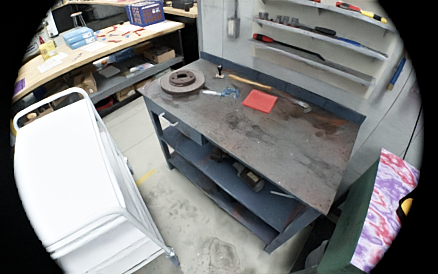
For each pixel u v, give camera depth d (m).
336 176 0.660
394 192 0.579
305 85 0.986
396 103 0.710
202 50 1.364
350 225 0.627
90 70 2.242
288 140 0.789
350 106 0.875
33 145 0.809
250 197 1.031
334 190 0.620
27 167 0.714
